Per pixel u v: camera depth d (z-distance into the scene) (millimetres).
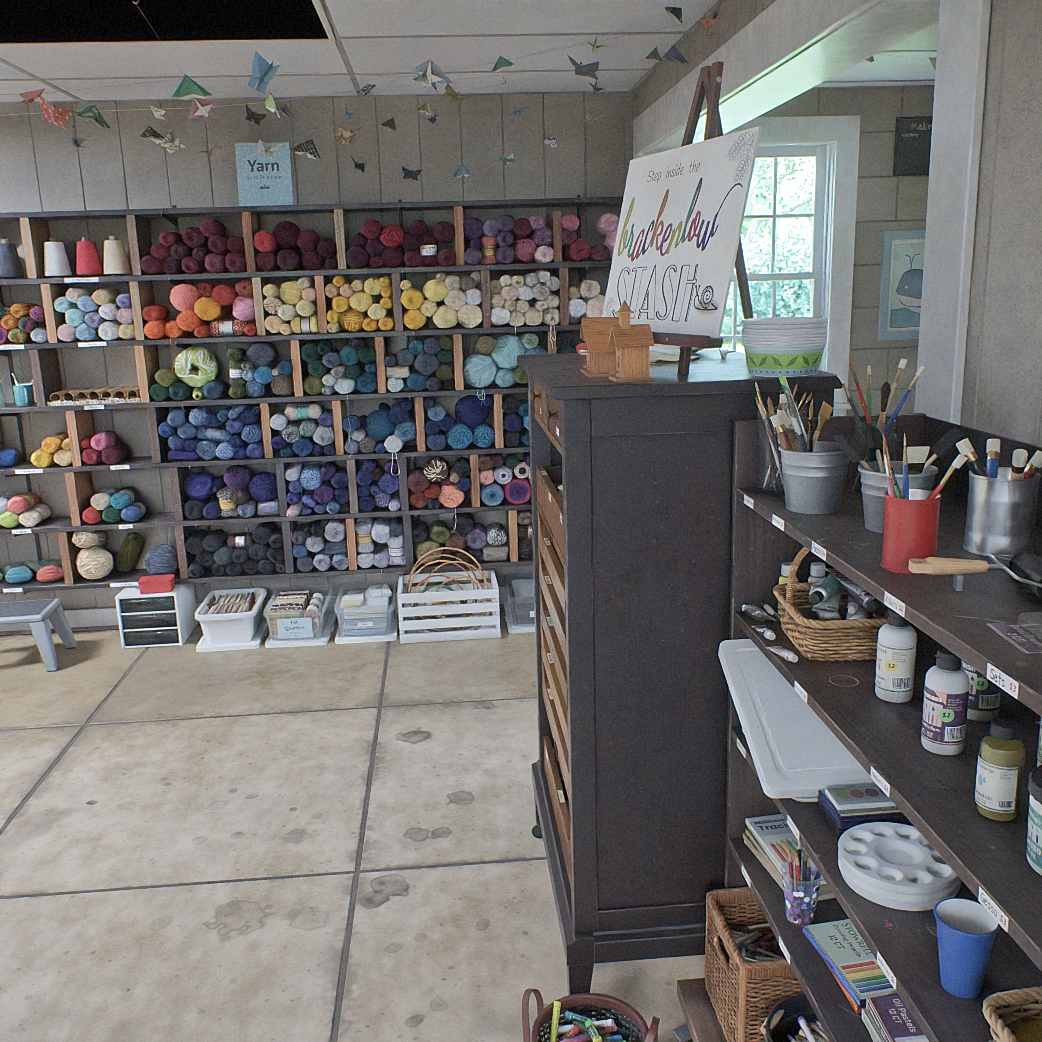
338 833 2987
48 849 2950
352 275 4642
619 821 2073
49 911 2653
